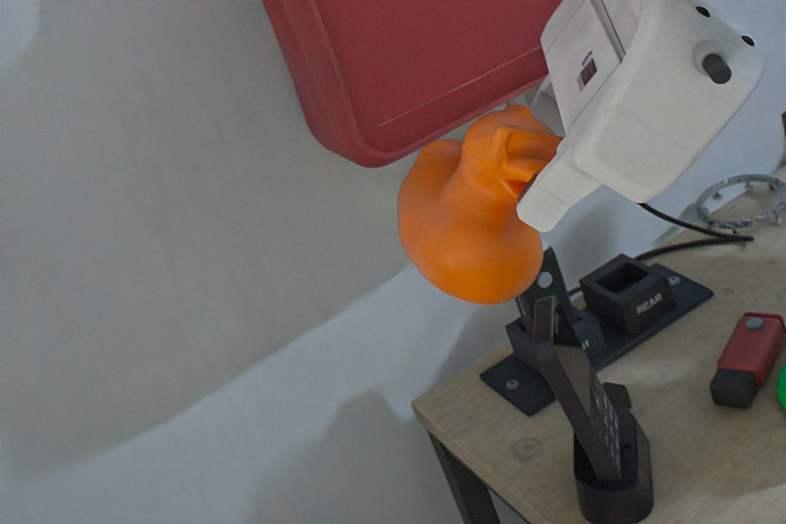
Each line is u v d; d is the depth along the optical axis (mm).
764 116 1020
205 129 808
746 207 974
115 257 798
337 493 909
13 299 774
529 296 837
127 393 820
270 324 857
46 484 808
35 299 780
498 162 551
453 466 895
